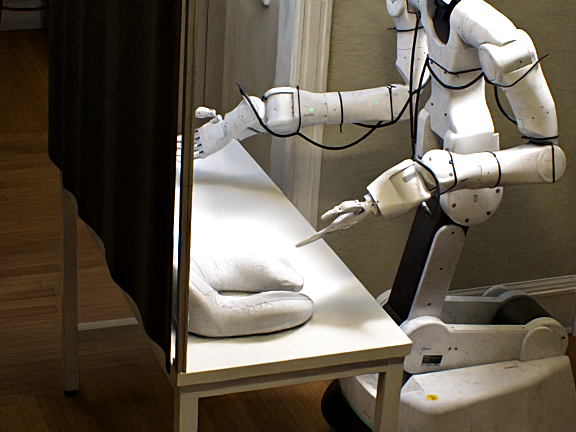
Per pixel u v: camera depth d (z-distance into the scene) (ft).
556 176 10.387
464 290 14.430
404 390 11.683
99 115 10.526
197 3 8.130
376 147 13.359
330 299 10.229
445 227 11.386
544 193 14.300
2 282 15.439
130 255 9.953
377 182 9.886
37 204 17.379
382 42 12.912
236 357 9.393
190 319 9.521
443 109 11.068
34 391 13.436
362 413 11.917
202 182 12.050
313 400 13.598
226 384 9.359
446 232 11.402
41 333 14.466
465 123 10.957
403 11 11.380
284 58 12.813
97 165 10.736
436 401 11.342
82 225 16.901
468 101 11.002
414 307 11.607
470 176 10.064
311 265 10.717
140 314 9.854
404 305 11.691
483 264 14.399
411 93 11.489
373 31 12.831
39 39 23.453
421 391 11.472
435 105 11.200
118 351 14.231
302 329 9.797
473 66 10.824
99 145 10.628
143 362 14.063
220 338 9.614
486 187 10.230
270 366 9.381
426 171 9.872
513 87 10.187
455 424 11.408
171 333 9.637
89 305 15.081
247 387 9.428
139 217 9.647
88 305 15.080
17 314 14.801
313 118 11.511
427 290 11.579
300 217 11.508
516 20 13.322
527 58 10.138
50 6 11.744
